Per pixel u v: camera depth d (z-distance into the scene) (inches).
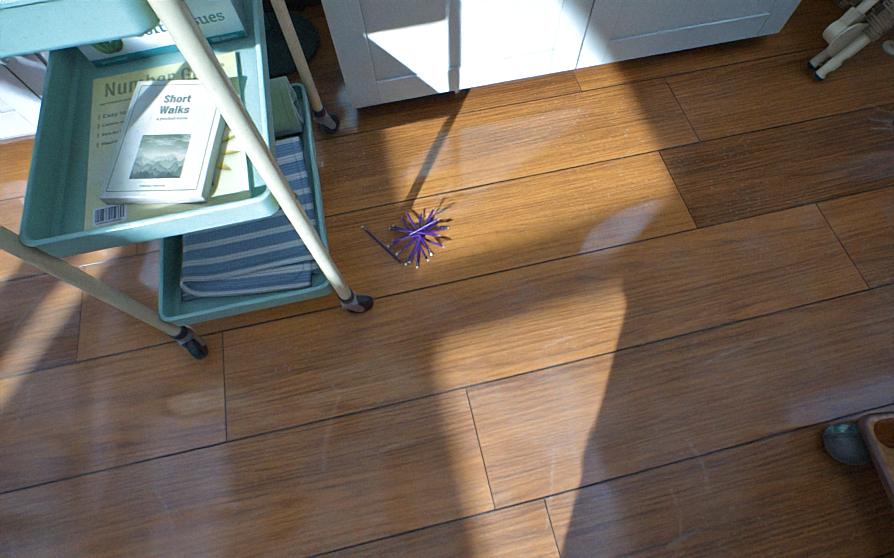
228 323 35.22
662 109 43.33
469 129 42.53
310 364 33.92
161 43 25.69
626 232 38.11
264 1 47.75
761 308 35.36
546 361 33.88
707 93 44.09
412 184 40.16
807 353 33.91
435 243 36.88
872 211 38.72
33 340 34.78
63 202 22.33
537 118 42.99
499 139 42.04
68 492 30.52
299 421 32.30
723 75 45.00
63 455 31.46
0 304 35.98
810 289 35.94
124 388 33.29
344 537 29.39
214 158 22.67
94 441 31.82
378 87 38.87
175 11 12.59
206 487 30.61
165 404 32.82
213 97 15.30
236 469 31.05
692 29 40.95
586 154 41.31
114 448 31.63
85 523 29.77
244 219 21.67
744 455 31.14
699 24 40.92
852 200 39.17
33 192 20.94
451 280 36.52
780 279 36.31
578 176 40.36
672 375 33.37
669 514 29.75
